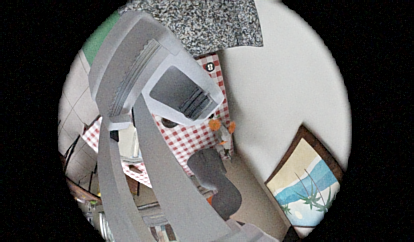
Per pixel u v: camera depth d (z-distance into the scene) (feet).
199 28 0.657
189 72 0.284
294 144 0.857
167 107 0.333
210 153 2.325
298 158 0.835
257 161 2.110
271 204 1.939
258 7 0.409
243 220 1.905
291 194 1.055
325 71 0.300
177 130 1.785
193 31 0.663
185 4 0.455
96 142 1.219
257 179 2.486
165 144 0.166
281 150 1.200
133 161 1.758
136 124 0.176
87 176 3.952
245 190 2.454
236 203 1.530
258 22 0.538
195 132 1.964
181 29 0.620
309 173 0.683
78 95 1.883
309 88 0.514
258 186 2.407
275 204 1.791
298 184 0.884
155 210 2.658
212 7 0.527
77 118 2.251
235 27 0.717
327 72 0.286
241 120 2.080
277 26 0.433
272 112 1.123
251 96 1.396
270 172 1.690
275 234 1.308
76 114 2.147
